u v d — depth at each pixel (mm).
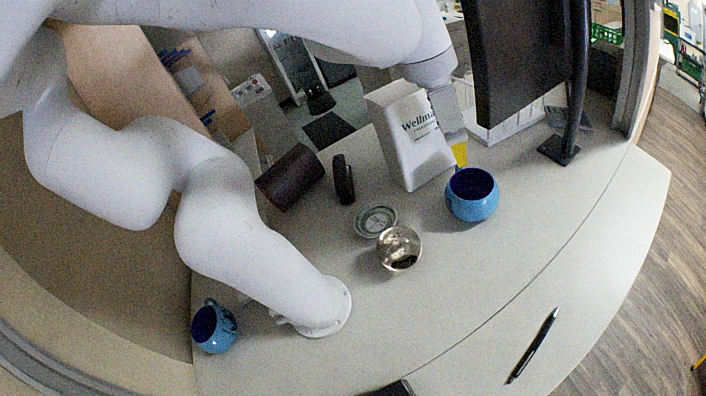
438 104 285
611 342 577
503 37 250
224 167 259
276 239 268
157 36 735
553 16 245
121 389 184
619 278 228
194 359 403
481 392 234
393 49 160
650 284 586
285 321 389
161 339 432
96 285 324
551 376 201
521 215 397
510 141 534
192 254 189
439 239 435
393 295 393
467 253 394
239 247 211
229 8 117
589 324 218
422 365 295
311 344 374
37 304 114
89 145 120
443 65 239
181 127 246
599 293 237
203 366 387
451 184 470
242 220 214
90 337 194
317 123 3155
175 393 289
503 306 308
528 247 352
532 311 281
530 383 211
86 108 454
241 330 432
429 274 396
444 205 483
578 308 244
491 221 417
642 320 514
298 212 626
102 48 390
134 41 447
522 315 285
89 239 359
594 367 557
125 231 510
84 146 116
